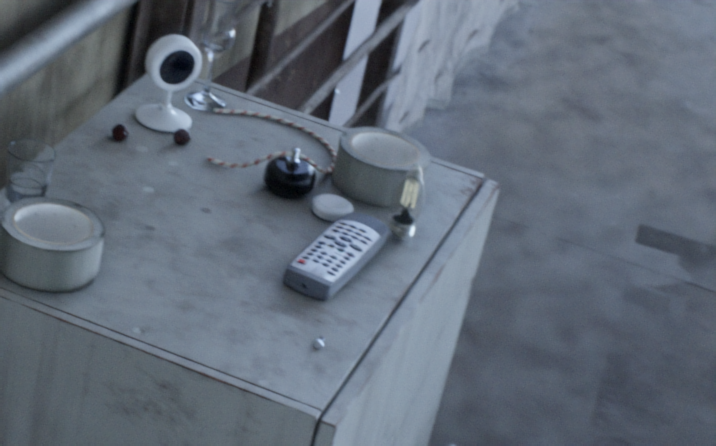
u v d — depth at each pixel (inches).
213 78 119.07
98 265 74.66
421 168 83.91
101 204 80.06
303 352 72.65
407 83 156.79
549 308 152.88
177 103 89.80
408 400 83.91
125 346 71.12
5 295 72.60
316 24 140.35
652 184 176.28
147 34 101.54
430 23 161.37
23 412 74.29
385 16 150.26
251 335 73.08
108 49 98.74
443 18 163.28
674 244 166.42
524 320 150.52
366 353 73.64
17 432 74.80
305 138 88.85
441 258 81.21
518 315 151.04
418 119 167.18
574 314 152.71
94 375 72.22
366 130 86.24
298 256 77.46
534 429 137.20
